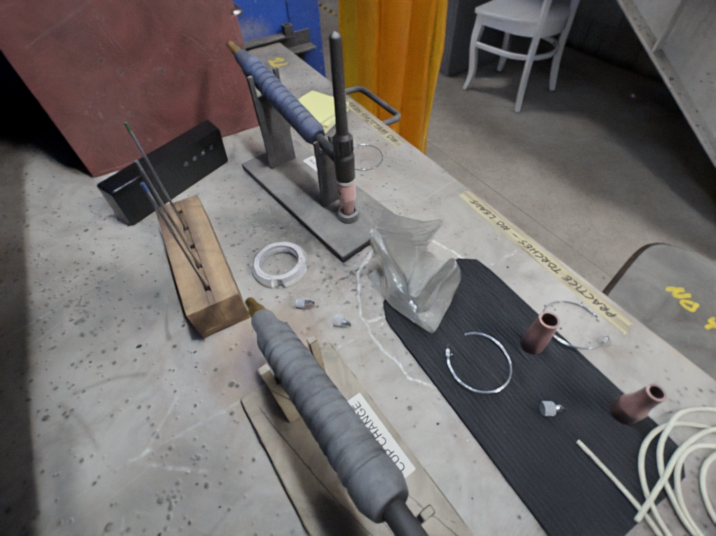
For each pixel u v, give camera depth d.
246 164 0.506
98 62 0.434
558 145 2.052
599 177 1.869
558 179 1.873
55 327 0.368
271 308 0.370
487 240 0.414
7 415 0.315
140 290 0.392
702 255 1.534
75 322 0.370
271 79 0.402
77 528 0.262
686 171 1.867
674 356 0.321
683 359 0.319
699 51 1.372
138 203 0.442
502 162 1.980
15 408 0.318
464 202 0.454
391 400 0.308
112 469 0.285
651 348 0.326
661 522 0.244
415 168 0.500
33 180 0.522
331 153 0.377
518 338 0.333
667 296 0.712
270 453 0.277
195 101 0.514
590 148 2.022
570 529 0.246
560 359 0.319
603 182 1.844
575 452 0.274
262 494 0.270
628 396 0.275
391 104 2.411
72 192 0.501
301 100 0.593
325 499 0.257
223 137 0.569
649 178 1.847
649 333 0.335
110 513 0.267
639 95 2.343
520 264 0.391
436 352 0.328
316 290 0.381
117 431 0.302
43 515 0.268
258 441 0.293
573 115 2.233
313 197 0.457
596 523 0.247
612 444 0.276
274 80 0.402
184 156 0.461
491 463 0.276
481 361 0.321
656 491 0.251
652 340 0.331
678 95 1.436
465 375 0.314
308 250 0.416
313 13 0.802
